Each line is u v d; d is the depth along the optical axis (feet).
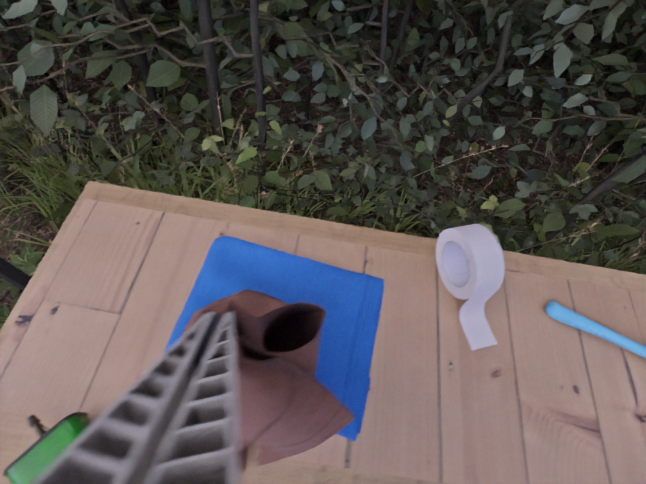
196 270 1.448
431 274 1.541
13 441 1.114
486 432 1.254
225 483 0.286
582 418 1.306
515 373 1.366
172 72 2.852
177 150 3.669
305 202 3.939
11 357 1.225
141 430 0.294
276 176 3.166
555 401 1.328
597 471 1.224
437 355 1.372
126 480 0.255
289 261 1.457
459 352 1.385
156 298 1.376
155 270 1.431
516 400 1.317
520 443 1.246
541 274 1.603
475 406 1.293
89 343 1.273
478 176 3.779
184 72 4.261
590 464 1.233
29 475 0.986
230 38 3.930
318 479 1.146
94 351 1.261
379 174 4.022
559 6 2.372
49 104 2.351
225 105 3.786
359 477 1.159
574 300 1.545
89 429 0.293
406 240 1.623
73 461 0.274
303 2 3.188
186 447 0.301
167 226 1.533
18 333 1.265
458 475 1.181
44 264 1.406
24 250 3.916
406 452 1.200
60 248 1.438
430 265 1.562
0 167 4.099
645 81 4.237
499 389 1.331
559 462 1.227
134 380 1.228
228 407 0.342
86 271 1.401
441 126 3.594
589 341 1.458
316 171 3.530
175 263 1.454
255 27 2.448
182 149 3.640
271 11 3.001
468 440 1.236
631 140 3.788
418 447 1.211
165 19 4.090
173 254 1.472
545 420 1.291
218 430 0.307
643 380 1.398
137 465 0.272
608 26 2.352
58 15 3.124
